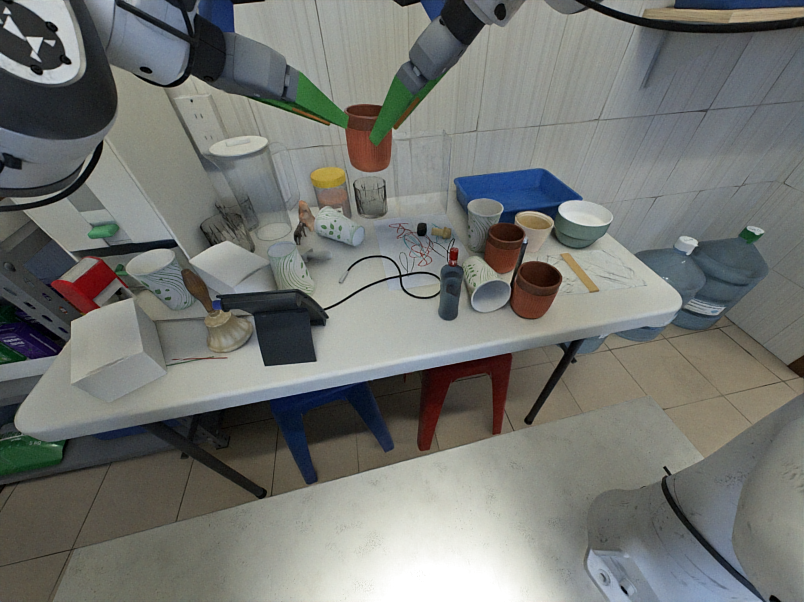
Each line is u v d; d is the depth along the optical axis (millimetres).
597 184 1101
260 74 296
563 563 425
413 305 617
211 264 610
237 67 292
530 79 817
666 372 1316
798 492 178
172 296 593
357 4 649
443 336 559
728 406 1203
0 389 751
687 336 1448
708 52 862
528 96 846
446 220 844
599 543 415
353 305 621
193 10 238
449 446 1122
